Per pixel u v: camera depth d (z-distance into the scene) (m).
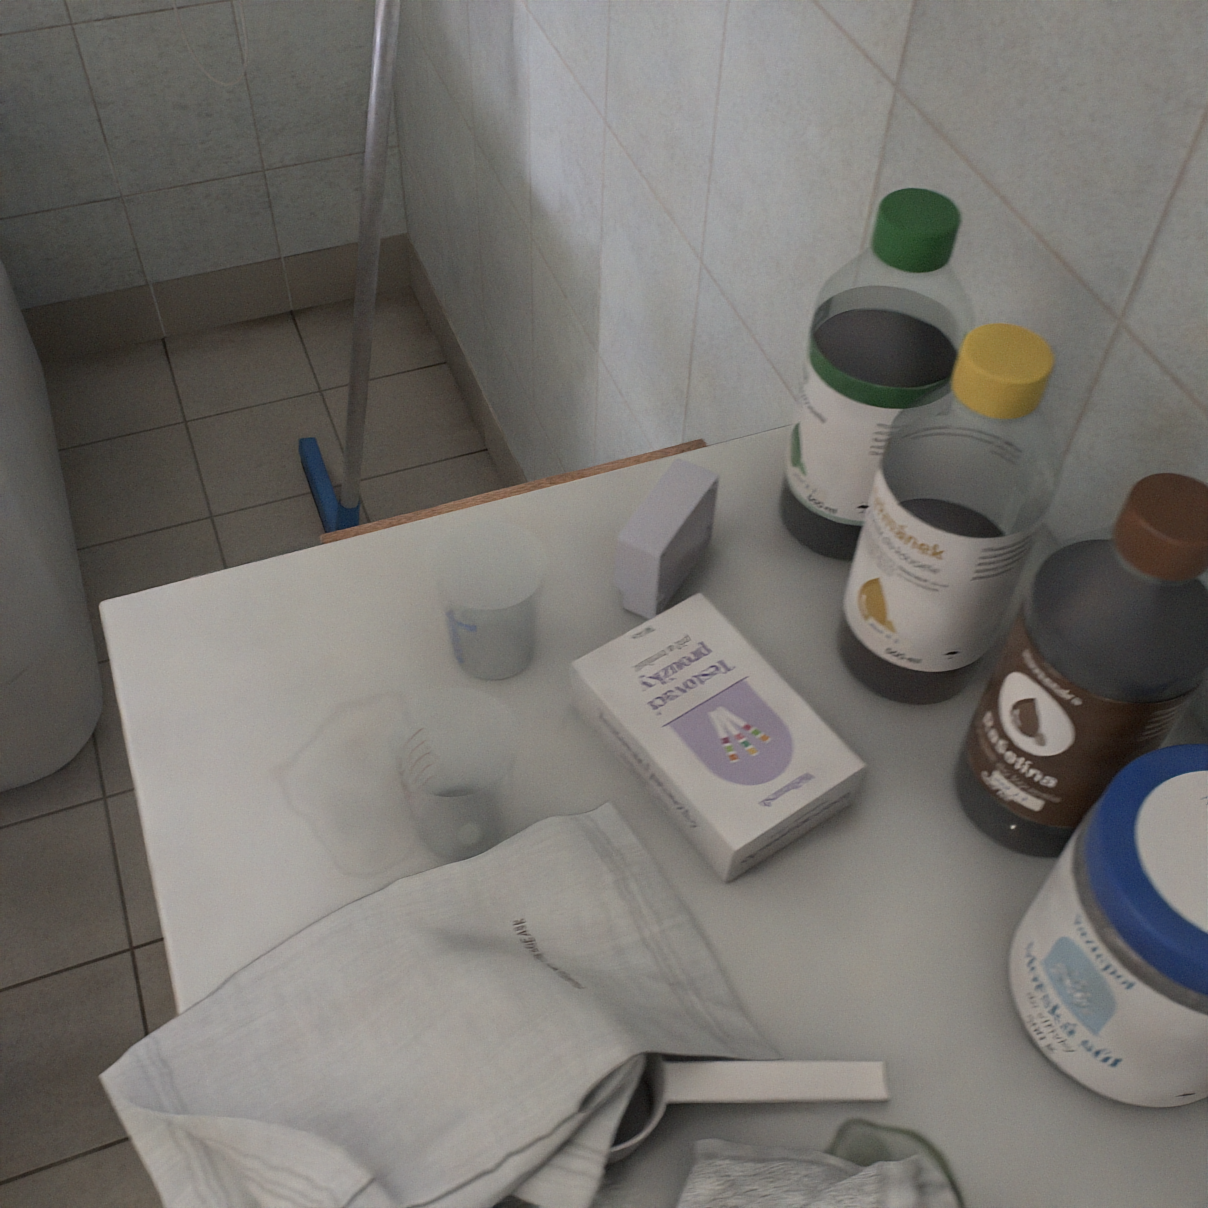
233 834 0.550
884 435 0.580
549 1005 0.467
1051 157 0.596
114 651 0.606
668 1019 0.488
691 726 0.553
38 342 1.999
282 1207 0.436
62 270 1.929
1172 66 0.515
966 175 0.660
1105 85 0.552
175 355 2.048
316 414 1.975
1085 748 0.485
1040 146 0.602
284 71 1.829
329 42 1.821
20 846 1.521
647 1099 0.484
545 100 1.261
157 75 1.770
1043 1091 0.492
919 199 0.536
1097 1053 0.469
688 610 0.591
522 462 1.761
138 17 1.707
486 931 0.521
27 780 1.477
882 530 0.535
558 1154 0.443
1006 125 0.620
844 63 0.740
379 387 2.015
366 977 0.502
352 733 0.582
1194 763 0.451
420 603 0.628
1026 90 0.600
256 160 1.911
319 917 0.528
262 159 1.913
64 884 1.493
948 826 0.561
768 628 0.624
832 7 0.736
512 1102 0.444
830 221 0.803
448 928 0.520
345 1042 0.491
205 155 1.878
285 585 0.633
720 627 0.586
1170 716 0.474
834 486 0.611
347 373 2.032
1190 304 0.540
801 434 0.612
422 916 0.526
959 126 0.655
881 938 0.529
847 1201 0.400
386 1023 0.491
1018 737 0.503
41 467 1.543
